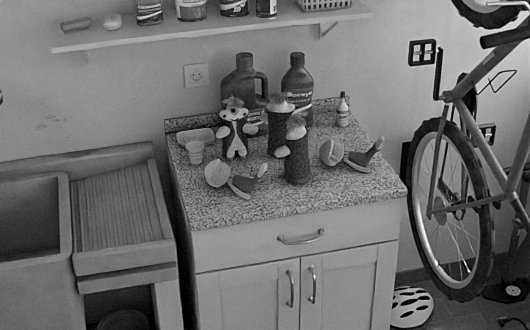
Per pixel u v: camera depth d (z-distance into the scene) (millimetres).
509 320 3072
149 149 2616
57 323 2275
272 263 2368
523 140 2091
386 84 2775
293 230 2321
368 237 2406
